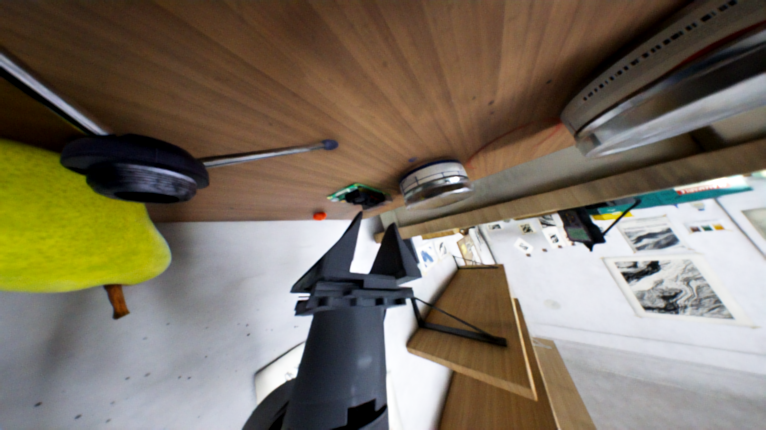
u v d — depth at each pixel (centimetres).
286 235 27.7
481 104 8.9
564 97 9.7
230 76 5.3
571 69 7.8
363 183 17.0
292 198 17.2
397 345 37.6
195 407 15.3
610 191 18.1
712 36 5.6
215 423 15.7
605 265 211.8
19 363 10.9
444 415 39.6
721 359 165.2
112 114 5.7
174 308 16.4
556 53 6.8
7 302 11.3
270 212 20.4
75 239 5.9
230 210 17.0
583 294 224.7
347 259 9.8
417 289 53.8
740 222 158.6
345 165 12.6
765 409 141.9
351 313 9.7
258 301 21.6
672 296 181.9
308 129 8.2
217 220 19.4
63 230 5.6
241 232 23.0
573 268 230.4
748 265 156.5
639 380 182.2
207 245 19.9
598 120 8.6
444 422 38.2
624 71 7.3
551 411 36.2
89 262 6.4
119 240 7.0
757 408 143.5
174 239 18.1
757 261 153.9
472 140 12.7
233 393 17.2
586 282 222.8
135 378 13.7
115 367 13.2
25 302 11.7
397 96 7.3
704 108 6.9
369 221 47.5
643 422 149.0
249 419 10.3
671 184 15.7
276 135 8.2
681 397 160.9
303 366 8.1
